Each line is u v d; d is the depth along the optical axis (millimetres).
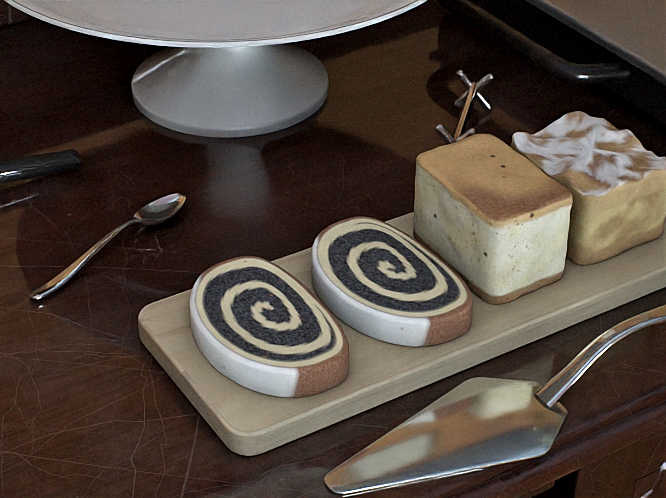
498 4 962
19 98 906
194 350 681
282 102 879
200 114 870
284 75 892
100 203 809
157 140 865
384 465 637
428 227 737
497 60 950
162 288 744
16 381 684
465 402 671
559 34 916
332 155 852
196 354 679
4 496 622
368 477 631
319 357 652
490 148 737
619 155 741
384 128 878
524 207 692
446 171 719
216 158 849
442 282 699
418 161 727
